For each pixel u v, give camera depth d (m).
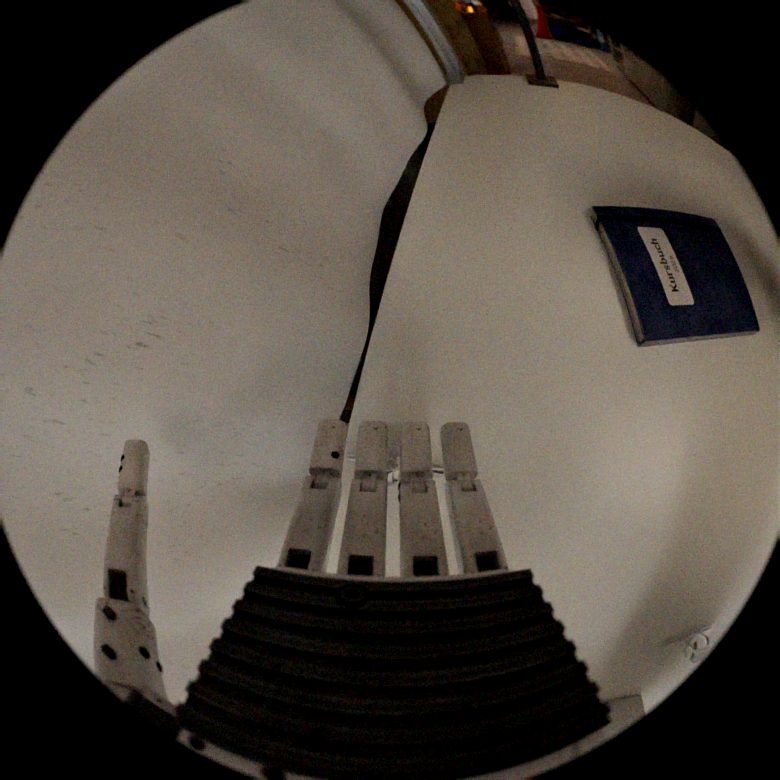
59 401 0.059
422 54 0.221
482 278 0.240
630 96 0.599
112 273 0.074
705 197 0.110
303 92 0.133
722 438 0.116
